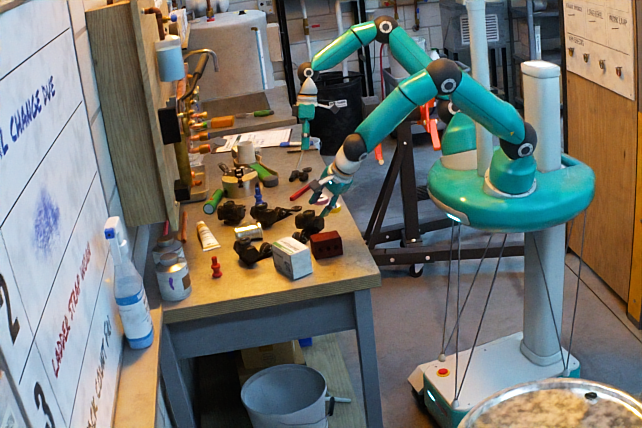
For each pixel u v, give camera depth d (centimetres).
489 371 252.0
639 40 258.2
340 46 231.3
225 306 182.0
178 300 183.5
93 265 131.0
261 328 191.9
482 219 206.9
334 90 537.4
